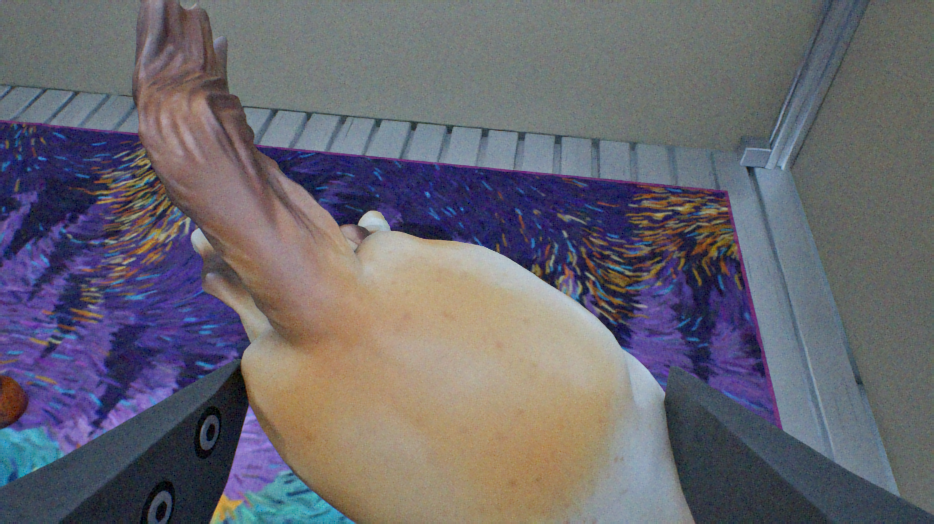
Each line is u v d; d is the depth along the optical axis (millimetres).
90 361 593
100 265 675
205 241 172
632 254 697
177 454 98
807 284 671
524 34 755
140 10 141
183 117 106
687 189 772
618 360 105
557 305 104
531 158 811
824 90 720
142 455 90
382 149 819
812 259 696
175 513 99
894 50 595
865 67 644
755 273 681
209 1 780
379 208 742
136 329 619
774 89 760
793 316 647
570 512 101
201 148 101
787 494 86
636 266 684
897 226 560
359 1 755
